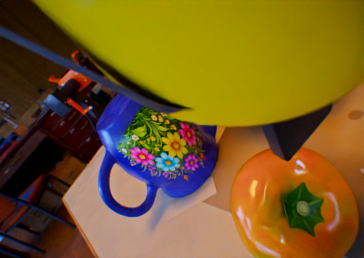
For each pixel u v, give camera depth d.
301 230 0.131
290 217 0.134
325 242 0.125
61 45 5.154
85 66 5.051
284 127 0.051
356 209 0.136
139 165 0.232
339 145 0.190
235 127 0.292
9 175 2.215
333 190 0.138
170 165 0.236
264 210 0.130
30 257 2.285
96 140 2.692
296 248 0.122
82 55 5.423
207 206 0.241
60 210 2.554
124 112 0.219
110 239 0.313
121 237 0.301
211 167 0.266
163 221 0.269
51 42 5.037
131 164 0.233
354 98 0.209
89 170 0.534
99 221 0.362
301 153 0.147
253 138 0.259
